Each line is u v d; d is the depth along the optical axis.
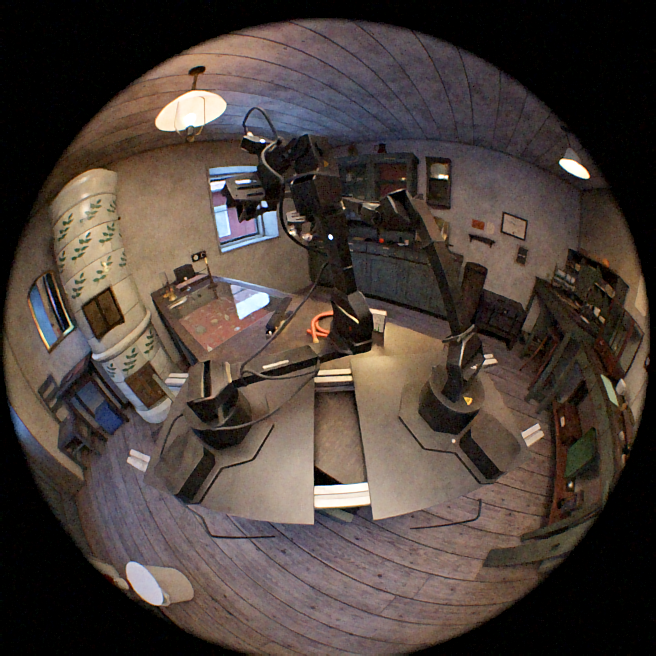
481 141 0.882
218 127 0.904
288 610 0.294
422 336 0.652
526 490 0.602
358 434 0.392
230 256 2.085
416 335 0.659
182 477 0.218
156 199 1.082
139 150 0.576
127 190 0.769
